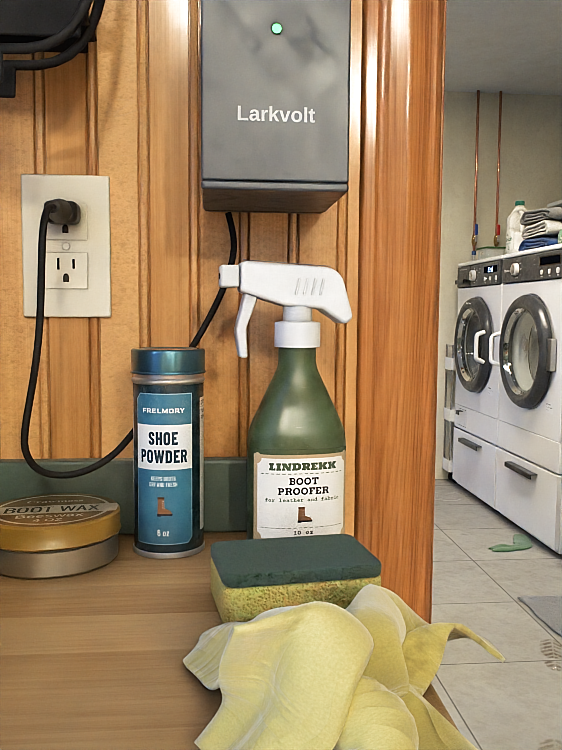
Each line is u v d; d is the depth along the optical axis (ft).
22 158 1.959
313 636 0.882
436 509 13.135
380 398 2.090
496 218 15.047
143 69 1.970
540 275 10.931
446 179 15.058
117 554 1.797
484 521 12.398
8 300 1.985
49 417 2.030
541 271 10.867
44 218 1.720
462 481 14.391
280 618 0.880
